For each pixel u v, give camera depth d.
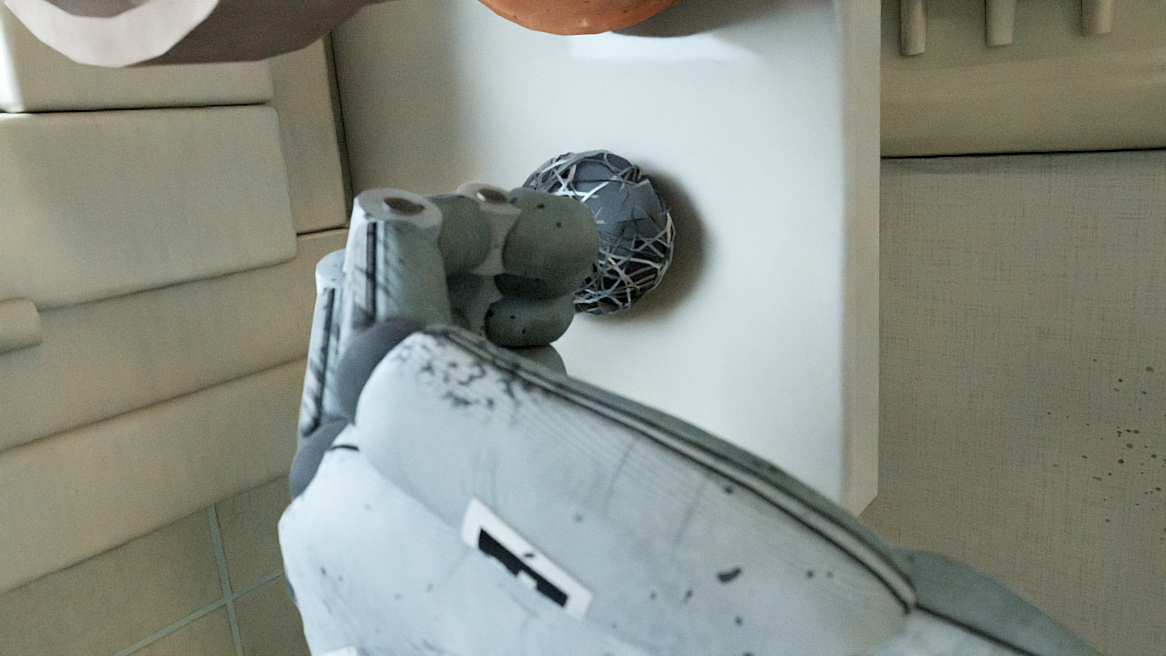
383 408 0.090
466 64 0.263
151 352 0.256
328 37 0.307
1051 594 0.413
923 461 0.439
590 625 0.084
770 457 0.225
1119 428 0.377
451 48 0.265
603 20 0.202
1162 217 0.348
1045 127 0.356
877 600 0.075
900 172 0.412
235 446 0.274
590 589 0.081
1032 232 0.381
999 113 0.366
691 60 0.212
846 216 0.197
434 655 0.091
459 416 0.088
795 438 0.218
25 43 0.207
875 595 0.075
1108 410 0.378
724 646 0.076
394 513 0.094
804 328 0.209
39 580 0.246
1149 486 0.374
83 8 0.135
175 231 0.241
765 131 0.204
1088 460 0.388
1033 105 0.357
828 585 0.075
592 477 0.082
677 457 0.083
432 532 0.092
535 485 0.083
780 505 0.080
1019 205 0.382
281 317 0.290
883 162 0.416
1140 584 0.386
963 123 0.376
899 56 0.400
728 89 0.208
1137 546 0.383
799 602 0.075
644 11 0.194
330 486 0.101
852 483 0.213
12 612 0.241
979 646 0.073
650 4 0.192
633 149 0.230
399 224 0.122
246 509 0.297
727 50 0.205
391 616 0.093
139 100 0.230
